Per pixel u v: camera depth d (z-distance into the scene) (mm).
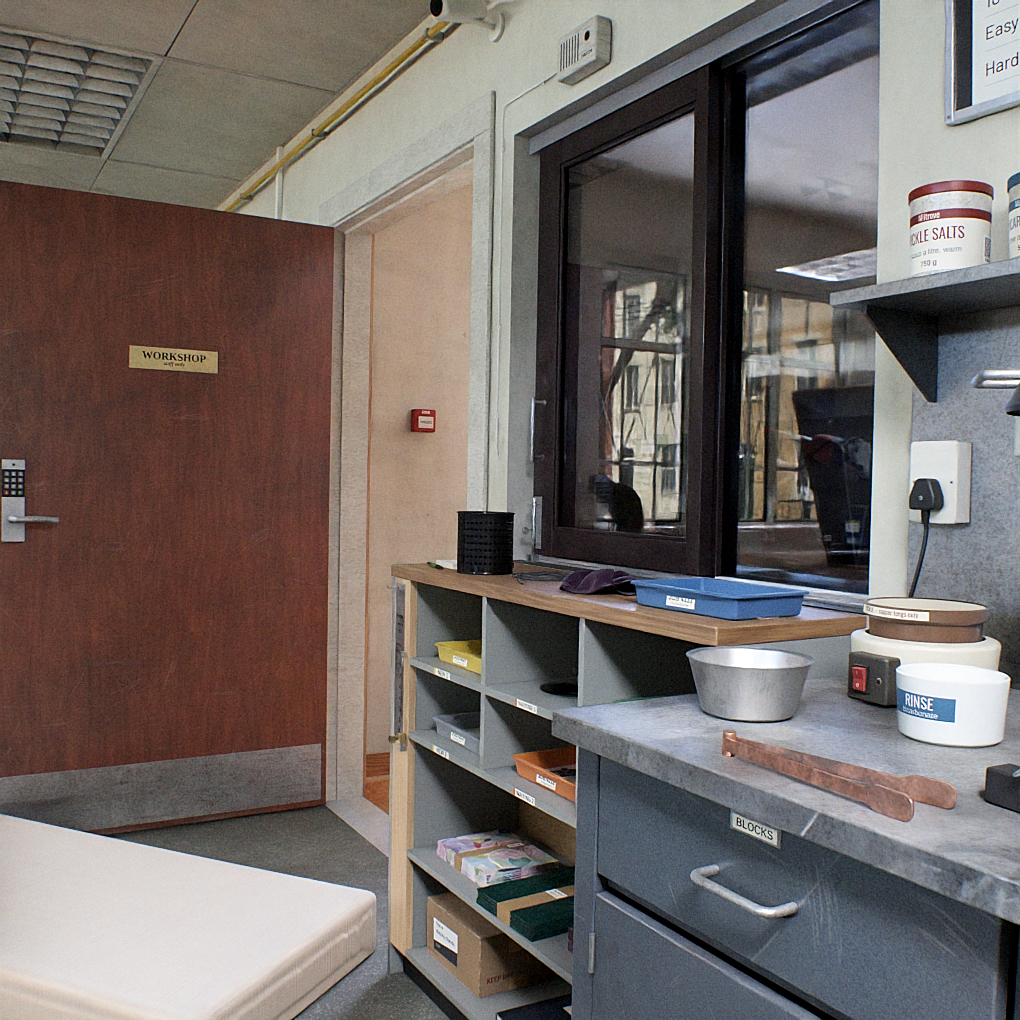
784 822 824
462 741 2097
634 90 2091
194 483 3274
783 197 1814
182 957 2060
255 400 3367
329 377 3495
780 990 1304
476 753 2054
